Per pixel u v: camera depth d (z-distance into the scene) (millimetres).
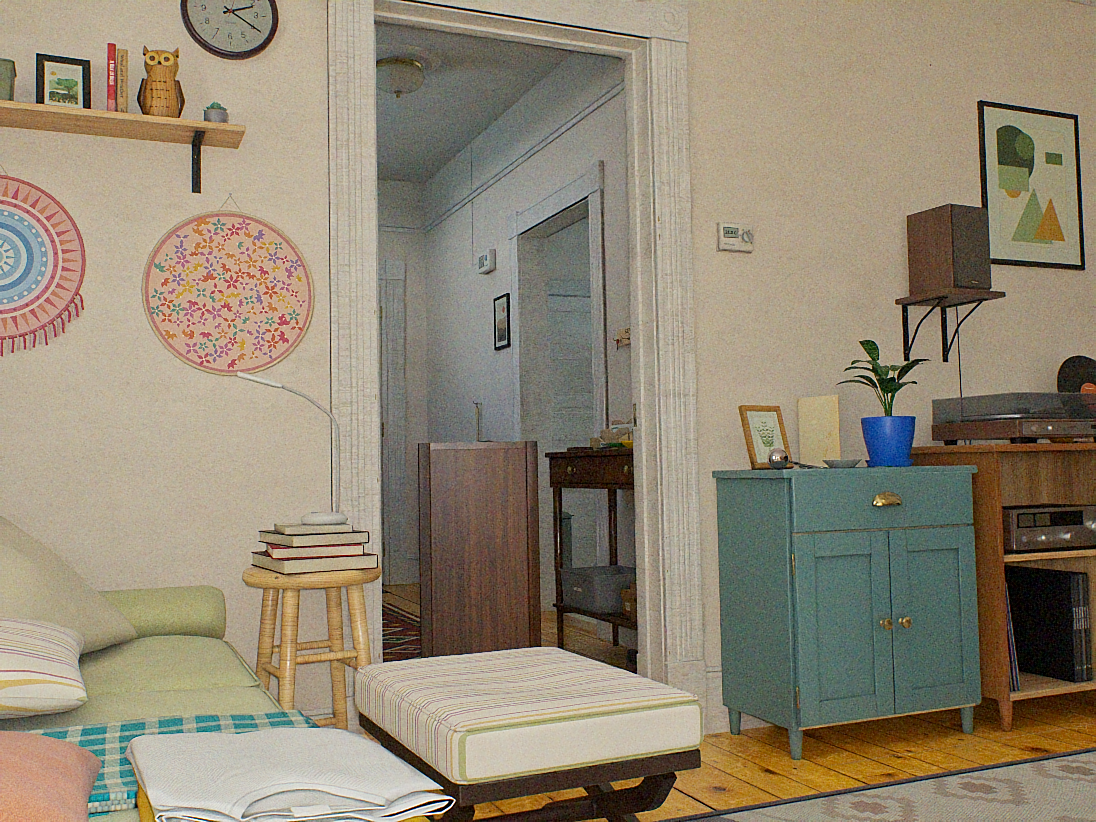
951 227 3286
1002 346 3620
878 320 3418
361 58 2781
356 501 2704
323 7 2766
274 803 851
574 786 1622
